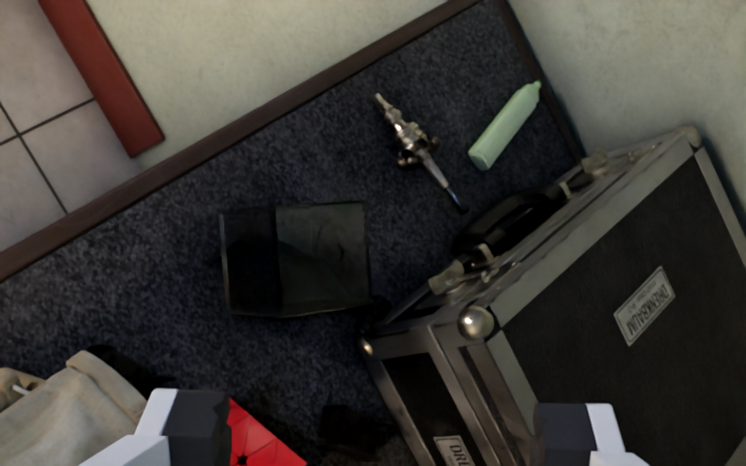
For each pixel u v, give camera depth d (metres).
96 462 0.174
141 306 0.698
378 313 0.788
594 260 0.802
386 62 0.896
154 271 0.710
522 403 0.716
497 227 0.936
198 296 0.728
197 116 1.460
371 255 0.841
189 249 0.731
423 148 0.870
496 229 0.850
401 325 0.772
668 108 0.972
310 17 1.218
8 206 1.472
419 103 0.913
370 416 0.807
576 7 0.982
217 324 0.734
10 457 0.491
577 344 0.769
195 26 1.364
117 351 0.680
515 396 0.713
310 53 1.248
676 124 0.975
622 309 0.811
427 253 0.882
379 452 0.806
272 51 1.291
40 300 0.653
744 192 0.964
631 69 0.977
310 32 1.231
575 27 0.994
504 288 0.730
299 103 0.823
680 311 0.864
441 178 0.871
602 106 1.018
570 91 1.034
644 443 0.797
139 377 0.686
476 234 0.855
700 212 0.915
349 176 0.842
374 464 0.800
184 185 0.739
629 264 0.831
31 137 1.515
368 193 0.852
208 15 1.336
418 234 0.880
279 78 1.307
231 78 1.369
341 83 0.858
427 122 0.914
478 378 0.728
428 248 0.884
